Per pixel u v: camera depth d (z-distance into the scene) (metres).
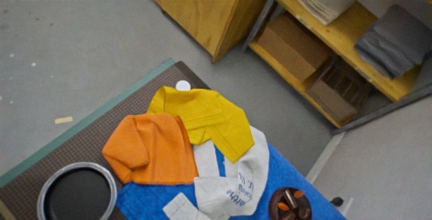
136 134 0.482
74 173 0.426
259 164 0.505
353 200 0.954
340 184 1.125
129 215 0.440
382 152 1.050
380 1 1.384
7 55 1.359
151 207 0.453
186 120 0.535
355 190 0.994
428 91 1.071
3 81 1.299
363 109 1.631
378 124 1.285
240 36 1.669
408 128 1.033
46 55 1.411
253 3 1.365
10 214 0.404
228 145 0.529
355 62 1.228
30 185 0.427
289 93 1.708
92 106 1.355
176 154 0.495
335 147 1.510
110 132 0.494
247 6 1.325
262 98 1.639
